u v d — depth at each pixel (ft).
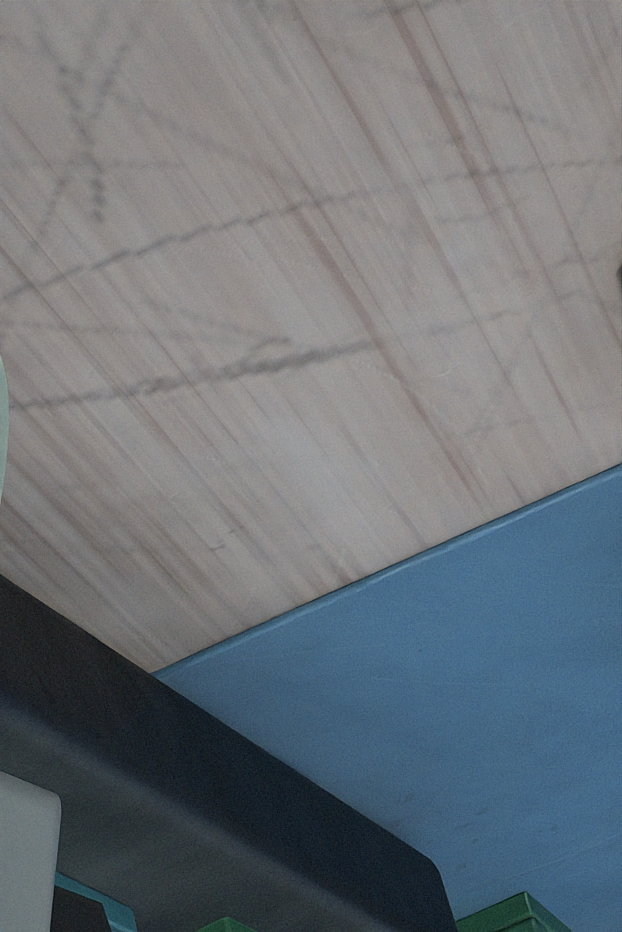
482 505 1.045
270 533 1.012
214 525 0.994
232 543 1.010
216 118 0.774
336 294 0.879
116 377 0.883
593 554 1.103
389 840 1.258
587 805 1.362
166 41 0.734
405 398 0.953
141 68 0.742
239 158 0.795
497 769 1.281
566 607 1.141
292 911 1.142
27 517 0.946
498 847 1.377
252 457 0.957
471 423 0.984
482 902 1.446
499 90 0.803
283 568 1.041
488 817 1.335
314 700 1.148
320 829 1.161
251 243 0.837
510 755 1.270
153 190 0.796
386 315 0.900
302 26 0.747
